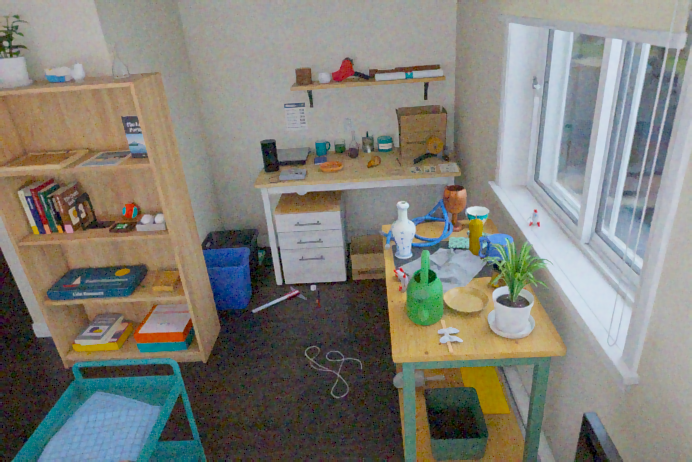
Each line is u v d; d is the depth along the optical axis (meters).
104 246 2.636
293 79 3.267
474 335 1.438
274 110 3.361
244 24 3.121
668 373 1.001
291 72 3.247
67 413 1.445
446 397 1.844
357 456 2.010
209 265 3.154
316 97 3.316
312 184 2.912
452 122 3.374
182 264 2.367
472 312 1.510
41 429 1.346
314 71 3.241
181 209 2.392
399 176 2.879
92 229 2.401
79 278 2.570
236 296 3.009
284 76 3.259
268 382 2.443
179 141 2.986
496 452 1.695
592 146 1.551
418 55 3.183
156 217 2.342
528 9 1.614
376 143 3.451
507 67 2.013
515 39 1.960
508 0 1.829
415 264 1.832
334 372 2.473
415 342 1.428
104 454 1.273
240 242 3.393
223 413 2.276
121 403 1.464
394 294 1.666
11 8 2.141
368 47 3.168
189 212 2.493
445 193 2.013
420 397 1.952
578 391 1.469
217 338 2.801
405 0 3.041
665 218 0.960
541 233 1.787
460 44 2.994
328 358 2.576
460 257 1.802
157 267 2.689
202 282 2.623
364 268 3.239
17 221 2.330
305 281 3.257
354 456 2.011
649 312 1.052
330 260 3.182
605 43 1.431
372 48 3.170
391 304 1.613
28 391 2.507
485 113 2.449
